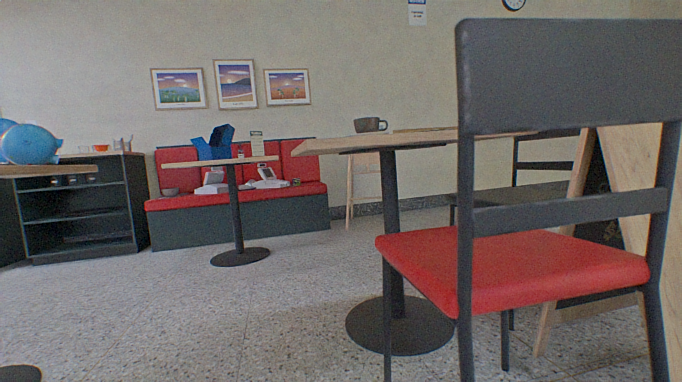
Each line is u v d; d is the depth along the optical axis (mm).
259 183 2915
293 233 2917
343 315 1330
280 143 3181
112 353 1183
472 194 408
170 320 1409
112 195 2940
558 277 479
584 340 1037
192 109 3051
